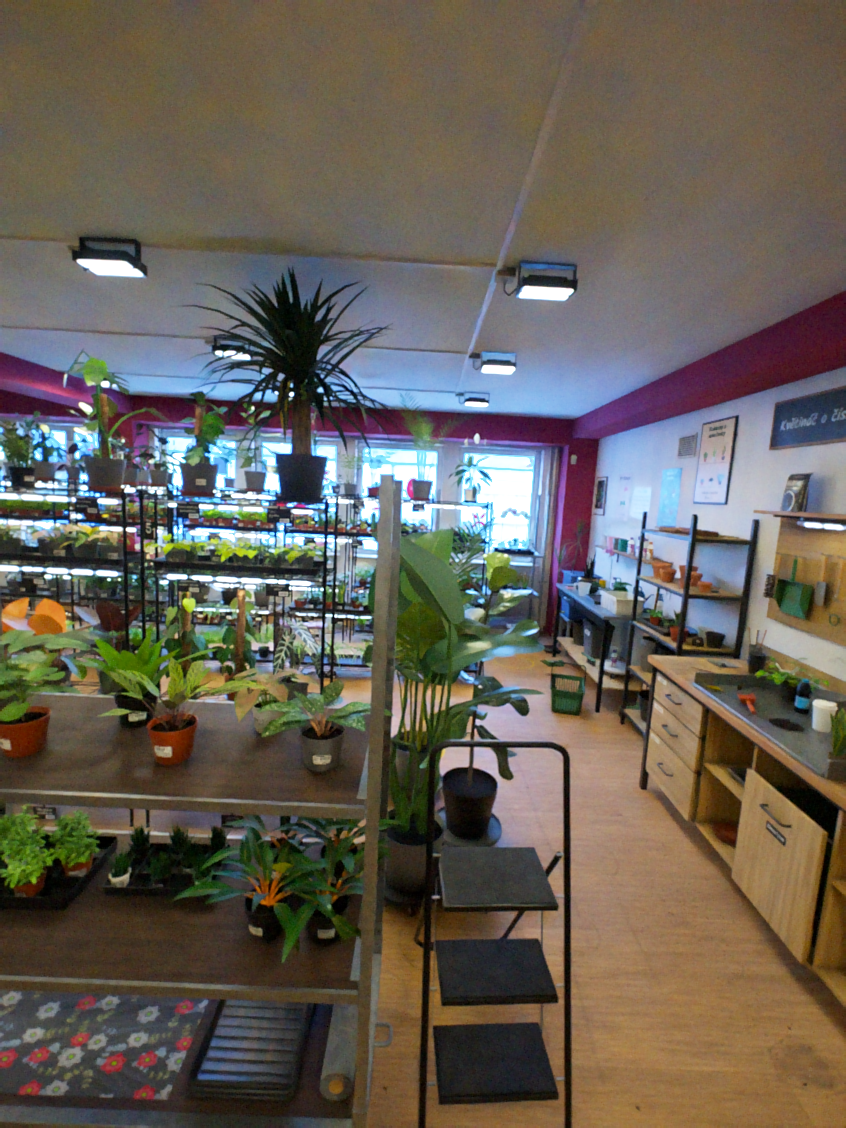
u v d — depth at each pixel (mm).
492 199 1773
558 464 7033
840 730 1938
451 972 1520
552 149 1502
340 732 1406
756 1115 1607
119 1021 1583
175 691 1419
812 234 1887
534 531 7294
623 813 3127
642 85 1254
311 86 1313
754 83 1230
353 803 1236
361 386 5176
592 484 6675
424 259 2260
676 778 2958
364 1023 1295
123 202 1921
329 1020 1620
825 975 1917
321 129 1470
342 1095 1407
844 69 1178
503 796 3237
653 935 2256
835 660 2718
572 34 1112
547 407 5812
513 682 5221
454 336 3352
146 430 6882
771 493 3284
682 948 2198
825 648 2788
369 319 3104
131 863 1664
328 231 2057
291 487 2603
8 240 2255
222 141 1545
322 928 1400
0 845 1566
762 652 3249
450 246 2128
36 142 1596
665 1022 1880
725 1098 1649
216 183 1765
